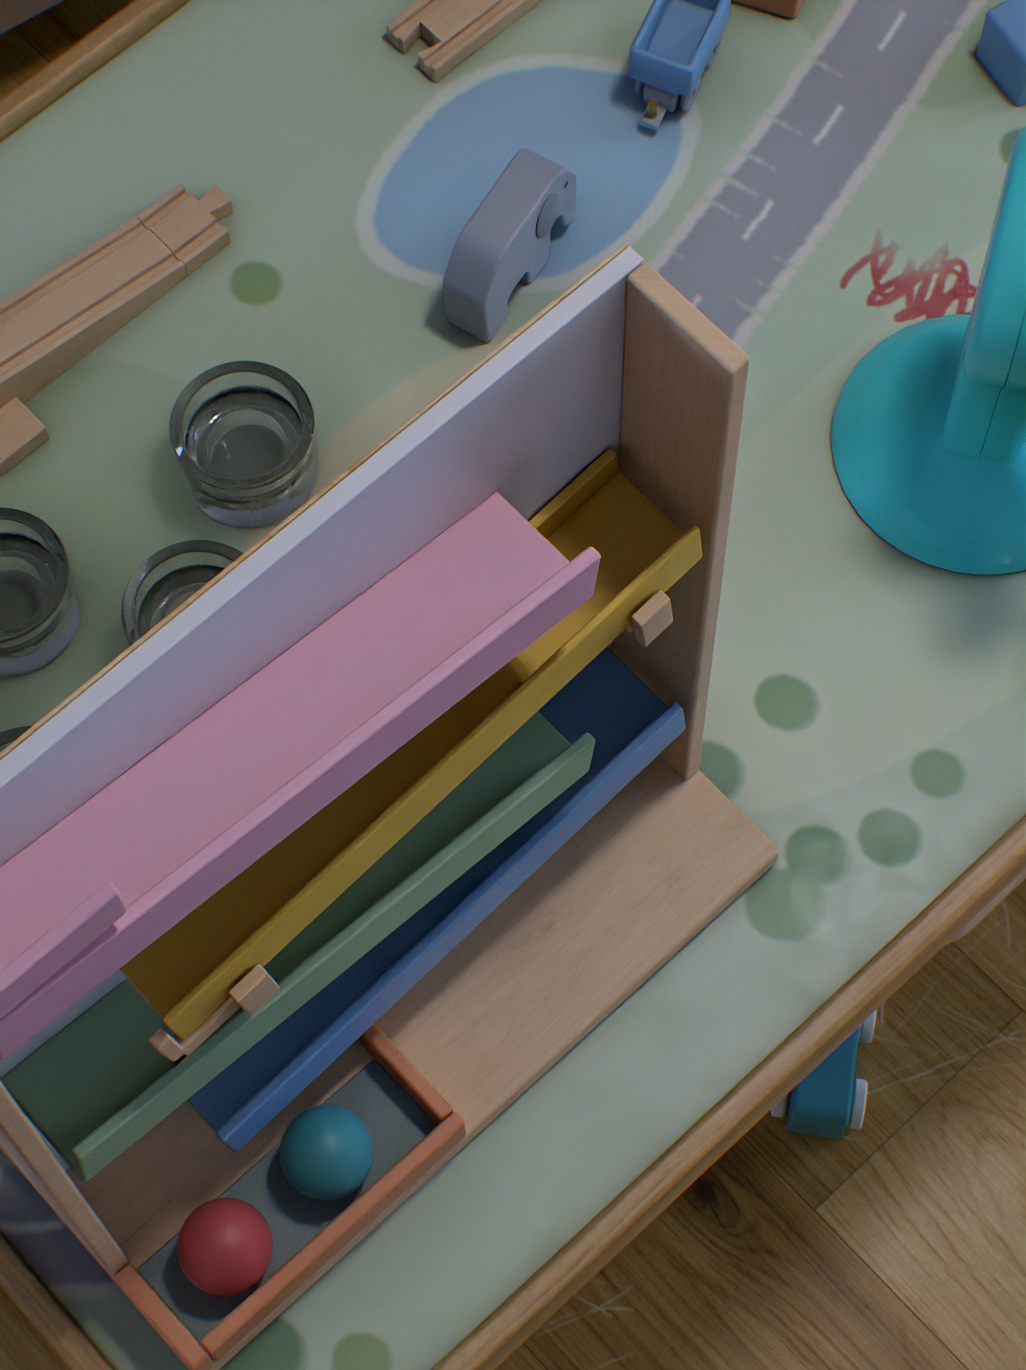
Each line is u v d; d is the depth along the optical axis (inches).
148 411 55.71
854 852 51.73
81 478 55.14
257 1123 47.14
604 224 57.20
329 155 58.01
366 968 48.04
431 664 39.07
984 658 53.21
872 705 52.88
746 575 54.00
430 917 48.20
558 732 46.46
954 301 56.32
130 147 58.19
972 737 52.58
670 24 57.75
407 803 40.81
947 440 52.96
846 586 53.87
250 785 38.00
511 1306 48.09
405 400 55.68
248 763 38.15
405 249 57.07
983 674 53.08
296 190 57.68
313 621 39.02
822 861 51.67
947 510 53.42
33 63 82.86
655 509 42.74
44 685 53.40
